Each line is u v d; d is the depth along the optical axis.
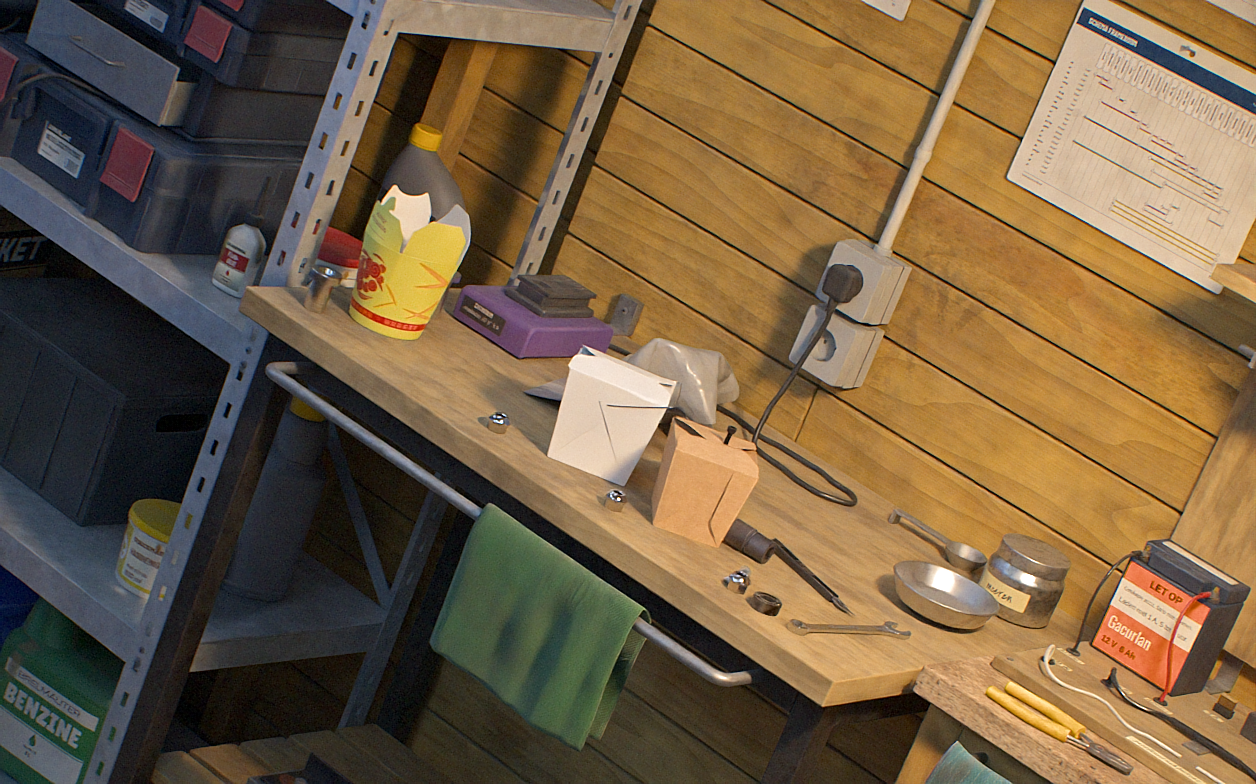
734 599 3.471
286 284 3.912
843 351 3.935
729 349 4.107
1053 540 3.843
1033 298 3.841
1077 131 3.784
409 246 3.788
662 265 4.162
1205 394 3.714
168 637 3.993
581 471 3.662
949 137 3.898
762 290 4.071
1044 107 3.808
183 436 4.386
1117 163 3.756
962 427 3.909
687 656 3.421
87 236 4.113
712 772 4.161
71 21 4.168
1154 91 3.722
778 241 4.054
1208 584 3.555
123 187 4.089
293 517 4.267
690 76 4.119
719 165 4.101
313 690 4.629
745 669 3.477
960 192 3.893
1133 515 3.778
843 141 3.987
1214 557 3.692
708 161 4.110
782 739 3.454
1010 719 3.385
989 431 3.887
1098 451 3.802
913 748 3.487
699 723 4.170
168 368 4.399
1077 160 3.786
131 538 4.186
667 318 4.162
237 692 4.656
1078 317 3.807
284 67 4.072
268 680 4.681
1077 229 3.802
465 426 3.659
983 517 3.899
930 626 3.614
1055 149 3.803
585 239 4.233
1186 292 3.722
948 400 3.919
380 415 3.765
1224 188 3.677
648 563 3.496
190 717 4.730
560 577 3.508
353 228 4.532
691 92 4.119
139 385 4.303
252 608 4.292
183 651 3.993
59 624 4.334
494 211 4.380
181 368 4.416
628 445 3.647
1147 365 3.756
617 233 4.202
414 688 4.389
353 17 4.116
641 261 4.181
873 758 4.014
